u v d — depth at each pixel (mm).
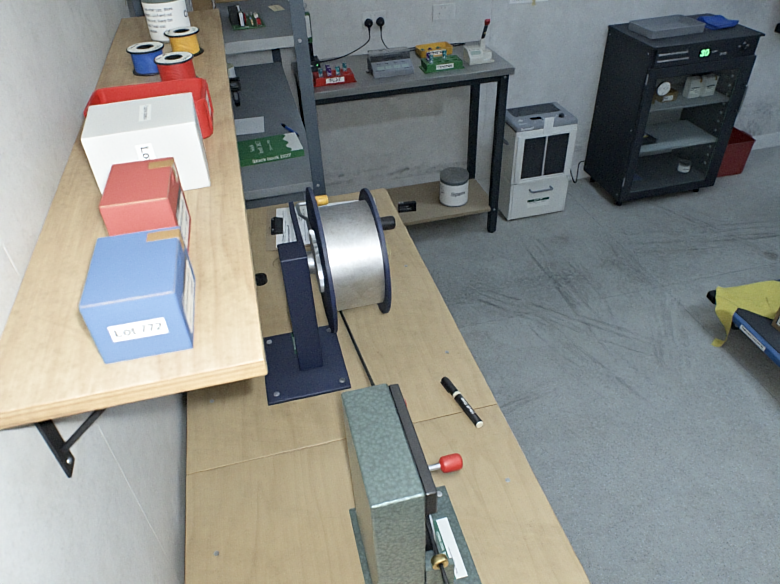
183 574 993
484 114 3322
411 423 764
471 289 2912
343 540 974
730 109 3172
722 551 1853
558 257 3090
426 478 700
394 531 709
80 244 630
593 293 2852
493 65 2743
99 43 1109
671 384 2389
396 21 2909
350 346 1330
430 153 3384
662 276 2932
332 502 1029
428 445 1114
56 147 761
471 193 3319
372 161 3325
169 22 1172
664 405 2308
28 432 541
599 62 3304
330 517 1007
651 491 2023
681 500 1993
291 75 2940
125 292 463
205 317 529
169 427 1091
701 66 2972
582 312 2748
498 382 2434
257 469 1088
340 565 942
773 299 2492
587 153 3606
